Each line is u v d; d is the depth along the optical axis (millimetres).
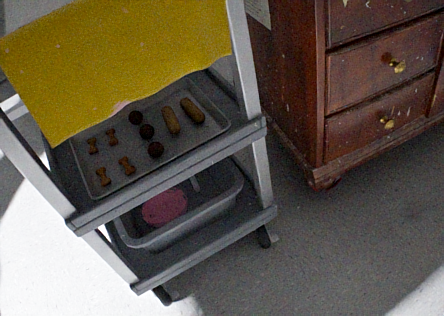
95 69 439
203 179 1169
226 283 1112
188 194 1142
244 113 768
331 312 992
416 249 1051
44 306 1166
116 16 409
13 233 1396
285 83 912
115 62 450
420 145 1290
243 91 710
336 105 815
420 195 1163
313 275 1073
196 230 1040
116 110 493
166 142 812
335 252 1105
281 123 1077
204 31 480
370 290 1007
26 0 665
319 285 1050
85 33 405
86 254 1271
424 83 896
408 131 1012
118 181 766
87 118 480
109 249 817
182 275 1156
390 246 1077
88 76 440
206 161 768
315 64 720
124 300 1135
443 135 1297
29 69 395
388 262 1047
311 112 844
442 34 790
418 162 1246
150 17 432
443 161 1225
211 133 803
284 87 930
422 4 693
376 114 893
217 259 1169
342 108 824
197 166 764
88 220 710
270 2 774
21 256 1316
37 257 1300
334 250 1110
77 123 479
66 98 446
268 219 1054
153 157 791
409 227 1101
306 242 1146
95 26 406
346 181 1259
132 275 928
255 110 758
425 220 1103
